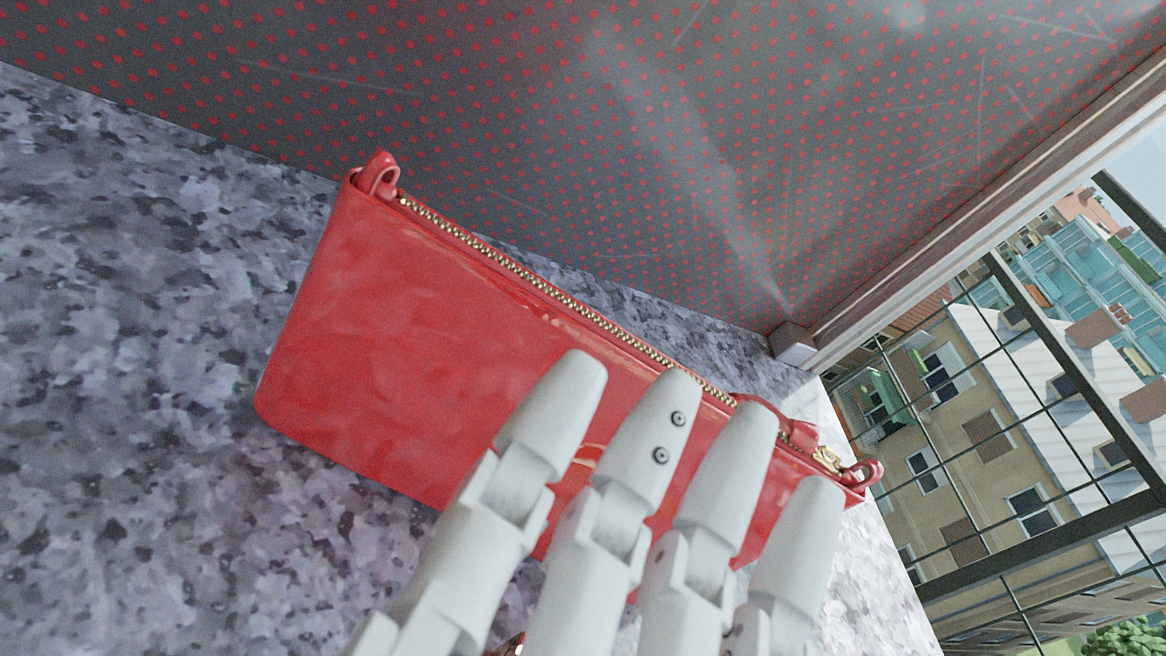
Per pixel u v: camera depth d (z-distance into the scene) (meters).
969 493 25.607
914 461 27.987
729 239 0.505
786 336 0.591
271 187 0.380
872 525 0.521
